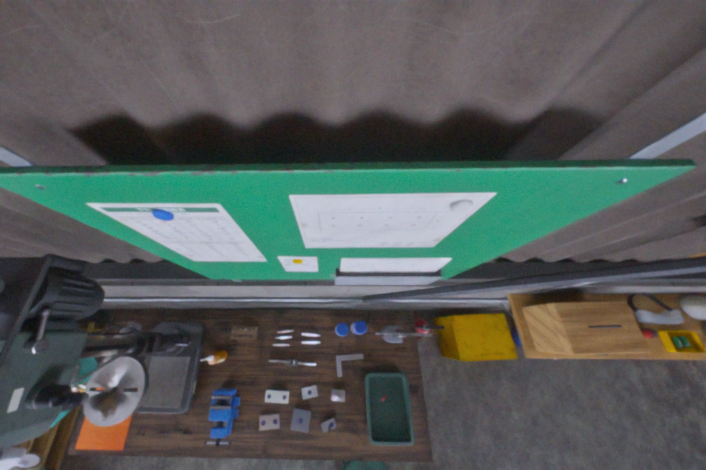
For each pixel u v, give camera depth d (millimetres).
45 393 596
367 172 279
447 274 773
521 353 1947
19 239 736
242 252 566
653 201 525
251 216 388
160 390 1152
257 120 321
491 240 484
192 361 1205
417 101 295
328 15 209
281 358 1247
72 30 221
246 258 612
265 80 284
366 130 362
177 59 270
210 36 225
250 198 336
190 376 1180
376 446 1096
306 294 1240
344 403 1164
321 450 1095
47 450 1648
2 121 332
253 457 1091
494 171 276
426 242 495
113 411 862
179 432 1135
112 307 2027
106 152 373
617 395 1820
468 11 206
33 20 237
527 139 379
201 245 521
